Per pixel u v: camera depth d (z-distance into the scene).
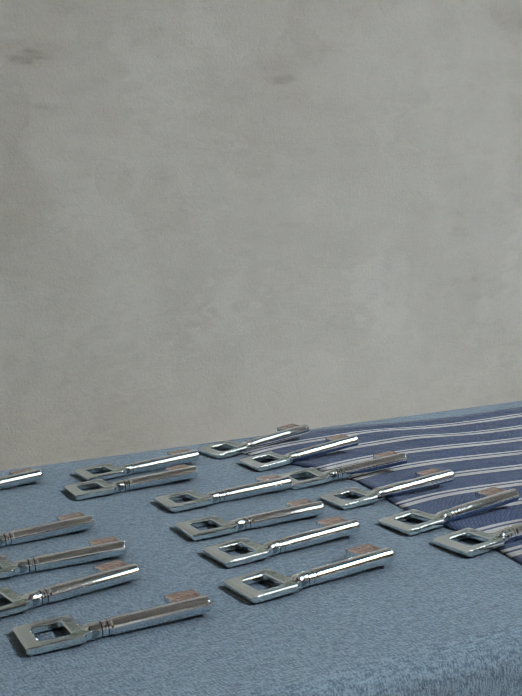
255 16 0.783
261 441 0.696
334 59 0.816
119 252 0.756
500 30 0.881
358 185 0.837
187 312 0.784
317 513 0.547
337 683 0.369
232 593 0.449
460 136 0.875
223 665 0.380
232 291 0.799
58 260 0.738
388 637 0.400
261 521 0.533
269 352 0.818
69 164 0.734
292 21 0.797
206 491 0.604
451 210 0.878
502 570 0.467
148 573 0.475
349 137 0.829
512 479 0.611
